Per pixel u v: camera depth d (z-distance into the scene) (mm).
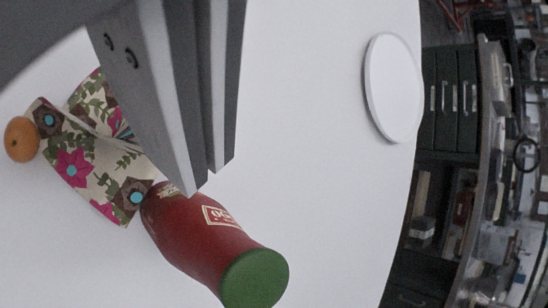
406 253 1663
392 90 579
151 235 265
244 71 391
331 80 491
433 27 2531
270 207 435
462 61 1051
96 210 288
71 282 263
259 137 414
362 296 625
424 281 1166
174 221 230
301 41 445
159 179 334
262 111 413
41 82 234
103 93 273
